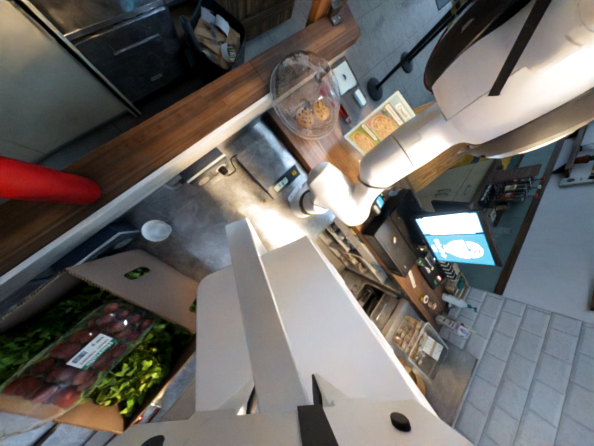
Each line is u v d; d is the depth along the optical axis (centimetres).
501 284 127.4
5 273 32.7
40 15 58.9
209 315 21.4
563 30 12.2
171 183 52.7
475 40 16.9
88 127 97.3
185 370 60.6
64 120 86.7
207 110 45.4
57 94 77.4
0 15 53.8
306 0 161.2
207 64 93.6
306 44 56.6
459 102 20.3
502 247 145.1
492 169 163.6
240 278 14.2
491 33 16.2
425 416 5.1
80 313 40.3
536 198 154.8
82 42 70.4
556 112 15.8
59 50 67.9
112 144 37.8
